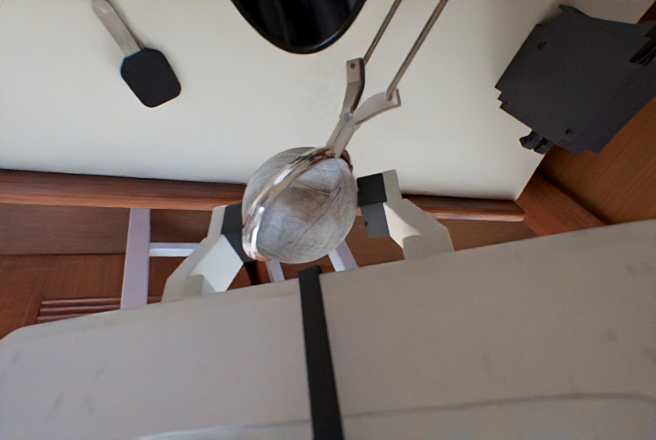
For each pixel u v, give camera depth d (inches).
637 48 8.90
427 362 3.61
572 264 3.83
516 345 3.51
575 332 3.46
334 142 5.27
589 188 13.95
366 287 4.24
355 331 3.97
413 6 9.80
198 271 5.57
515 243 4.17
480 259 4.12
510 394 3.30
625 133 13.06
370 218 5.67
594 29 9.68
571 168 14.55
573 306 3.60
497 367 3.45
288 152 5.34
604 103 9.13
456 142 12.68
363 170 12.31
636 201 12.72
